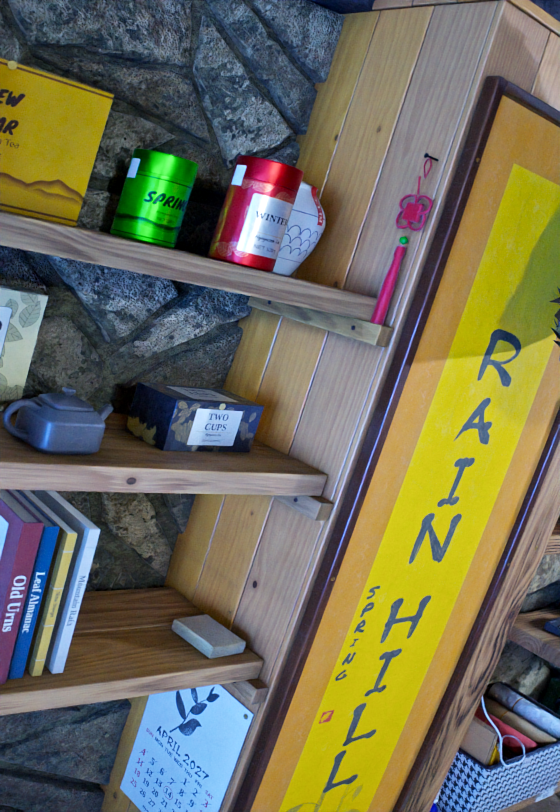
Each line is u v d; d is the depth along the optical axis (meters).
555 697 2.358
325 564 1.130
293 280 0.979
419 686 1.391
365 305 1.063
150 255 0.855
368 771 1.394
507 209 1.109
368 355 1.104
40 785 1.365
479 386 1.201
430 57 1.076
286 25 1.162
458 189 1.030
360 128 1.160
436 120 1.058
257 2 1.126
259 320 1.278
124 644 1.126
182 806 1.289
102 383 1.198
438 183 1.047
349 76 1.188
